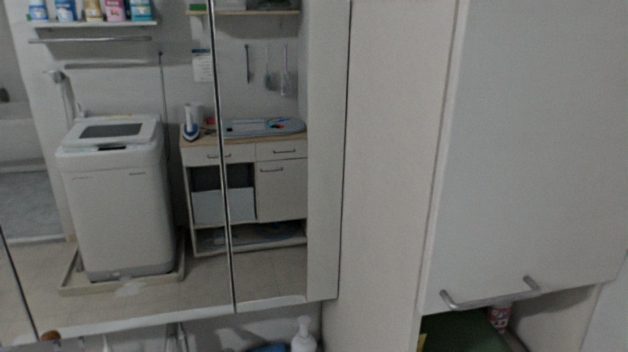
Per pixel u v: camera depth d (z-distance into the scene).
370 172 0.755
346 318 0.995
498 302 0.582
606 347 0.722
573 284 0.665
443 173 0.518
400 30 0.589
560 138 0.539
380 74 0.672
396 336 0.701
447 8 0.470
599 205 0.607
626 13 0.488
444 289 0.598
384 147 0.682
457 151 0.509
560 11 0.467
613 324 0.706
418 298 0.611
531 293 0.594
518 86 0.493
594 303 0.732
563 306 0.787
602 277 0.676
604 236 0.637
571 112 0.527
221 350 1.220
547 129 0.528
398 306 0.682
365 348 0.872
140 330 1.126
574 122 0.534
